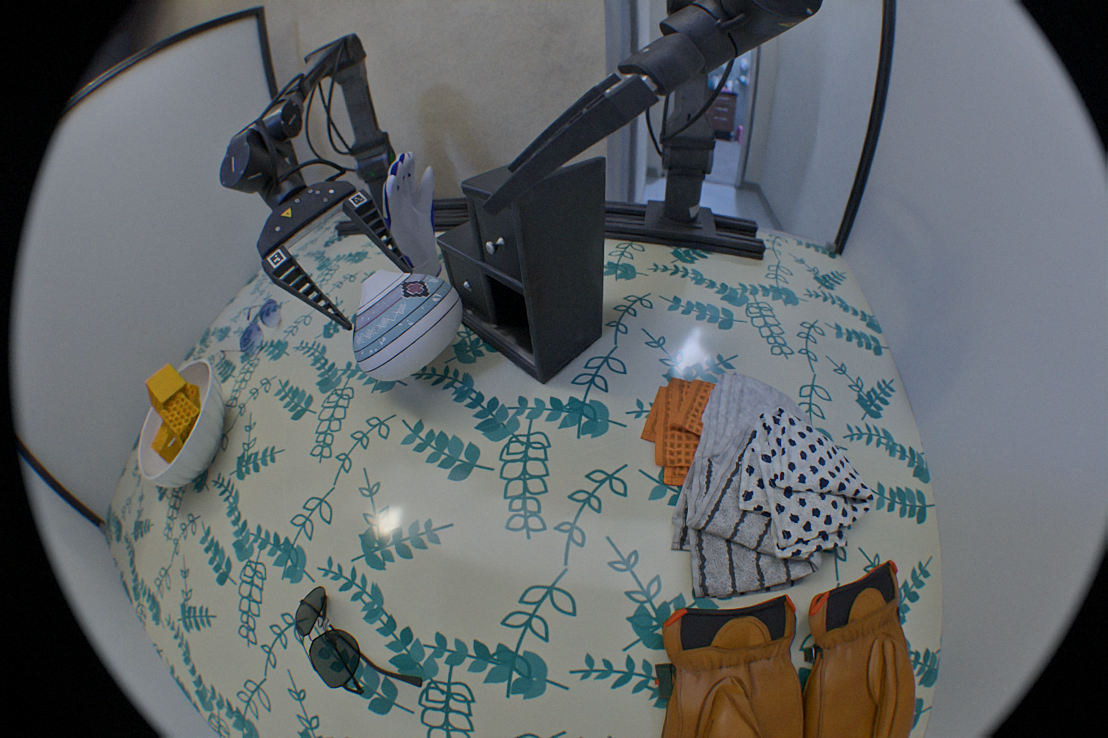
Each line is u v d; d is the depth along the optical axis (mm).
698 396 372
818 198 1678
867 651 155
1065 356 83
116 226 228
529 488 338
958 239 256
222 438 362
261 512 296
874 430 345
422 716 174
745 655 187
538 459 360
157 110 221
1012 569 90
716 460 322
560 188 285
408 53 587
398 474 347
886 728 77
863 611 183
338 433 380
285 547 272
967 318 249
